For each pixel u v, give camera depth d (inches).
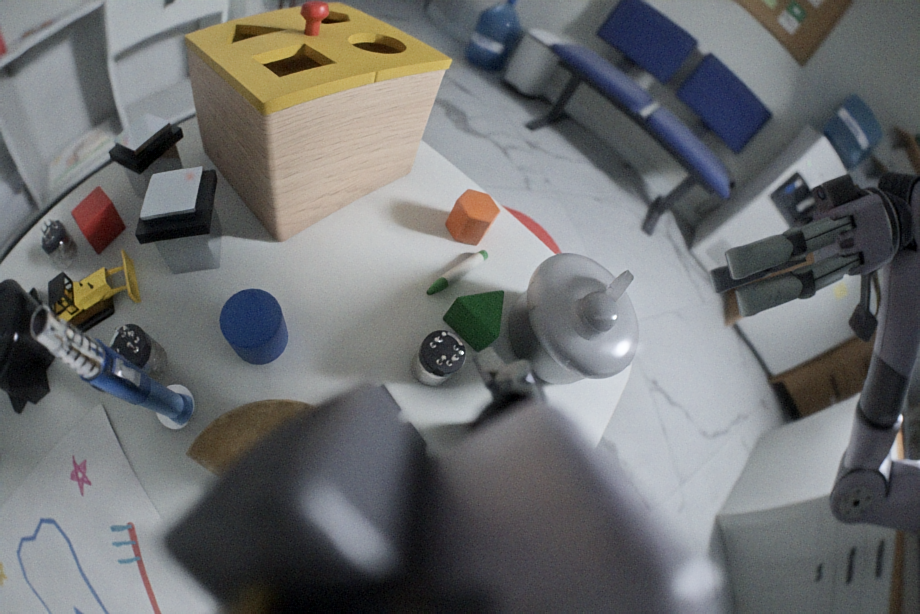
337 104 7.34
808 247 5.26
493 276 12.29
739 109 42.71
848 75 18.76
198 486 6.26
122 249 7.32
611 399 11.54
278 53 6.90
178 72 32.54
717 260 55.73
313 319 9.37
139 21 15.55
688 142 43.83
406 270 11.18
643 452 34.30
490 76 66.76
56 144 20.23
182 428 6.66
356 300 10.10
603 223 52.02
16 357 3.69
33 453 3.76
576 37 57.79
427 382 9.29
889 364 4.44
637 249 52.37
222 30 6.72
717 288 8.54
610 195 57.64
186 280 8.43
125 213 8.38
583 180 56.49
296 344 8.88
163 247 7.20
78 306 5.89
